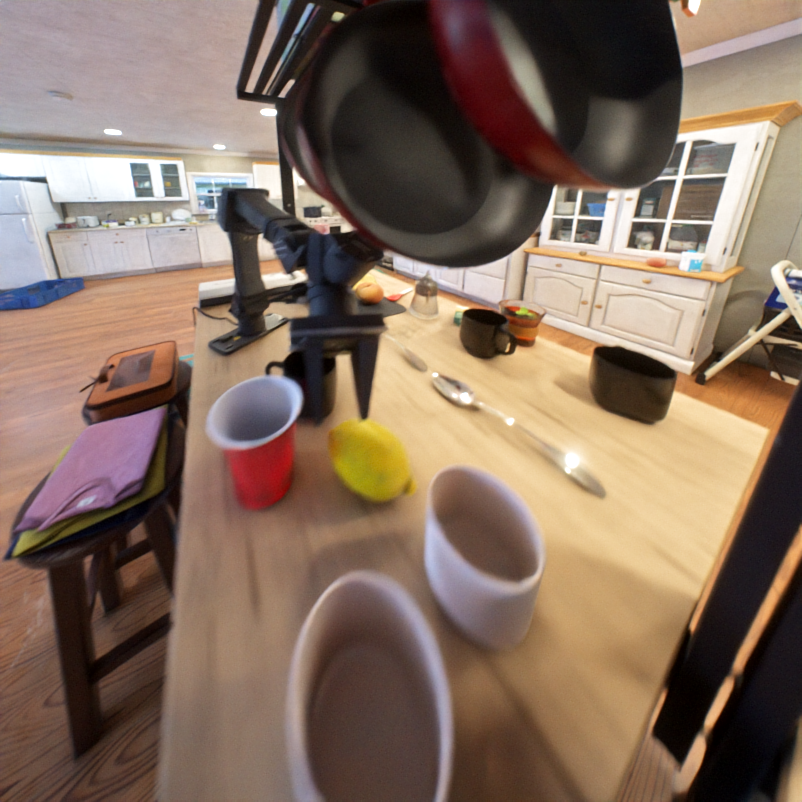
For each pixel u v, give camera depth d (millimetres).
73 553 399
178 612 203
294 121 345
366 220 255
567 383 443
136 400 651
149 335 1974
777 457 142
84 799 438
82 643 458
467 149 330
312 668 160
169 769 147
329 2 462
